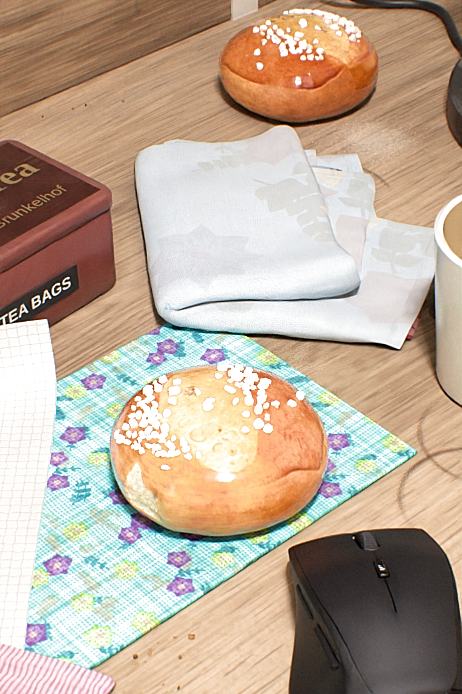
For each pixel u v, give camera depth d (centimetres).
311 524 73.6
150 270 87.0
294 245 87.3
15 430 78.5
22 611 69.2
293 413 73.0
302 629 66.3
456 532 73.1
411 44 109.6
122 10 105.5
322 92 99.2
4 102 102.3
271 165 94.7
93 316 86.2
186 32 110.4
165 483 70.6
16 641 67.9
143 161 96.1
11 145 88.1
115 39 106.2
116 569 71.2
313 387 80.8
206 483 70.2
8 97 102.3
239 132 100.9
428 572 65.6
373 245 90.0
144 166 95.6
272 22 102.5
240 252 86.9
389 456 76.7
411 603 64.1
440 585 65.1
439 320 78.4
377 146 99.4
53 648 67.6
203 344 83.6
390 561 66.1
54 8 101.5
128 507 74.2
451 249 79.3
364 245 89.9
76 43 104.1
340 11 113.6
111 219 85.6
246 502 70.3
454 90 100.2
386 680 62.2
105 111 103.2
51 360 81.0
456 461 76.8
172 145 97.1
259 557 71.8
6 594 70.0
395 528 70.3
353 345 83.9
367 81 100.9
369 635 63.2
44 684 65.5
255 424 71.5
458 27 111.5
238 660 67.4
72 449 77.4
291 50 99.6
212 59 108.4
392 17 112.8
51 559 71.7
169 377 75.0
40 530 73.1
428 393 80.8
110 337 84.8
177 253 86.5
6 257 80.2
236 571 71.1
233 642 68.2
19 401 80.2
